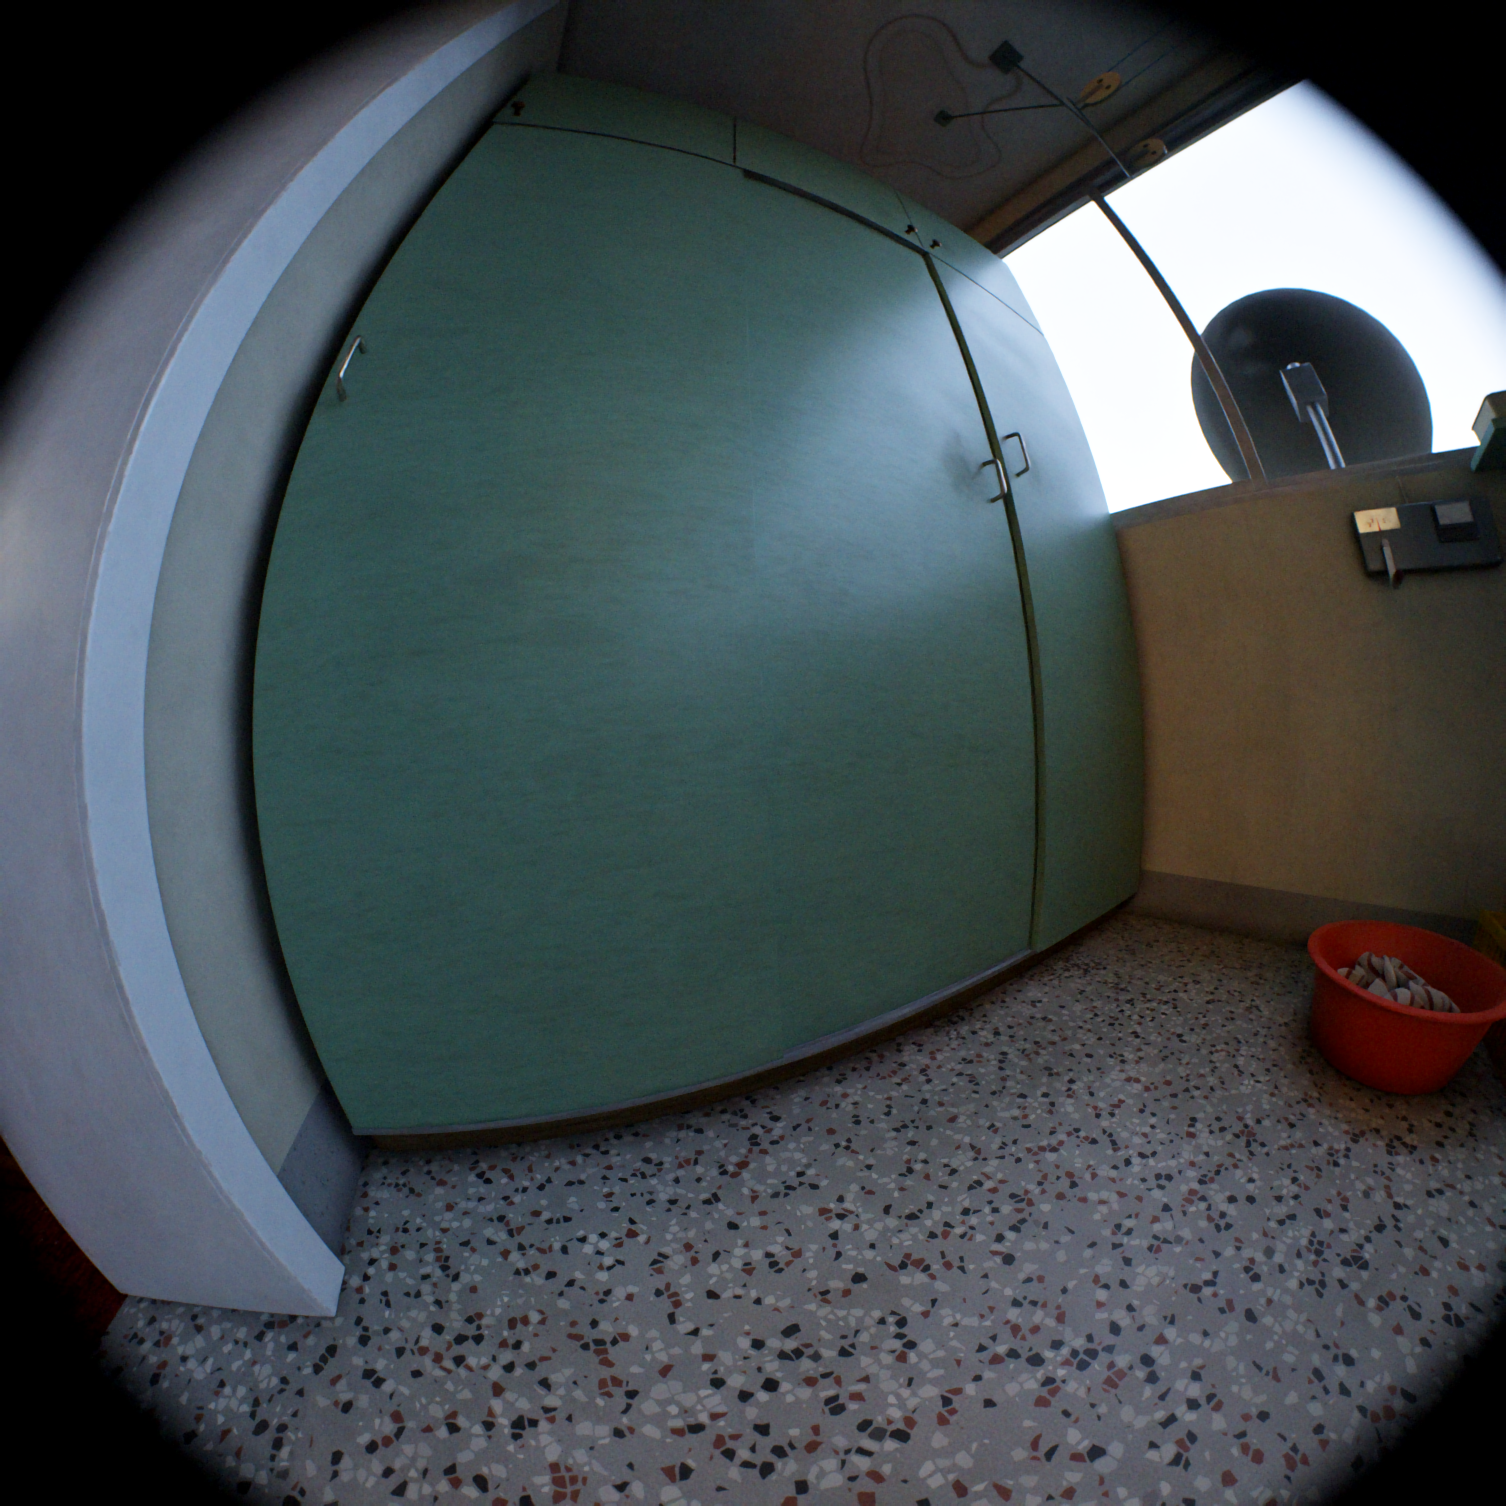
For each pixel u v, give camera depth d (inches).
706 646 17.79
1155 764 37.69
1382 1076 7.56
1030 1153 15.29
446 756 13.65
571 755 15.78
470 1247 9.92
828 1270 11.12
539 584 14.62
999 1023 26.63
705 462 16.97
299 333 5.47
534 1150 16.50
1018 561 28.10
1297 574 20.58
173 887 5.66
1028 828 28.91
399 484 11.22
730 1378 6.67
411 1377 3.73
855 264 20.33
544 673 15.08
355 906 12.07
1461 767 9.60
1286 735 24.83
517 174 7.80
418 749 13.13
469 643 13.67
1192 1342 3.95
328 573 10.44
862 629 21.80
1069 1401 4.00
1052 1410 3.92
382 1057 12.29
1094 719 32.31
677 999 18.11
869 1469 3.44
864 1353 7.46
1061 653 29.64
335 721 11.41
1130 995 26.07
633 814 16.97
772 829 20.28
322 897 11.37
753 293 17.25
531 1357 6.13
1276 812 26.32
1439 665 10.35
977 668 25.72
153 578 3.77
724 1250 12.17
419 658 12.83
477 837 14.35
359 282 6.85
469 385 11.57
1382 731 16.14
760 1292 10.23
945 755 24.75
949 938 25.95
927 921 24.96
